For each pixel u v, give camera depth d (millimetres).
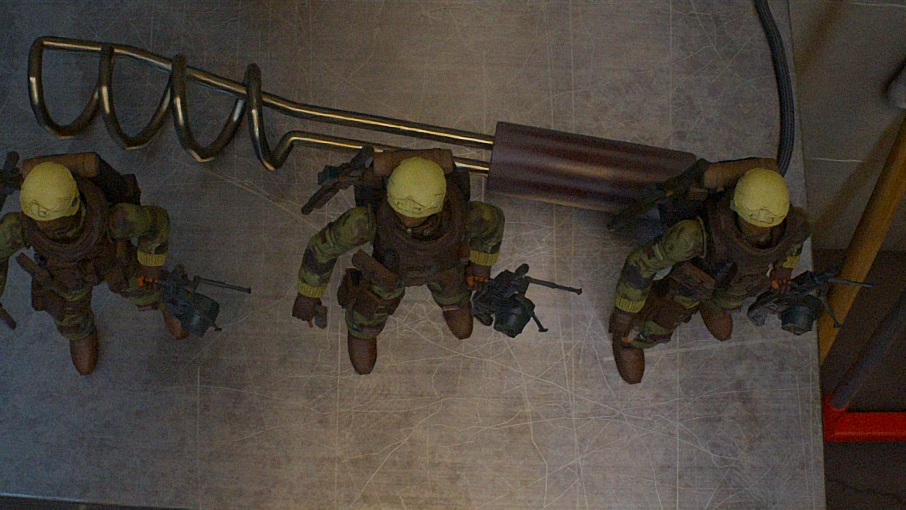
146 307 501
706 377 546
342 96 591
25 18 603
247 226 566
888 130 1170
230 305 552
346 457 529
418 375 543
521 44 603
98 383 538
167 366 542
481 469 529
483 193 574
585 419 538
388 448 531
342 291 482
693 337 552
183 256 560
